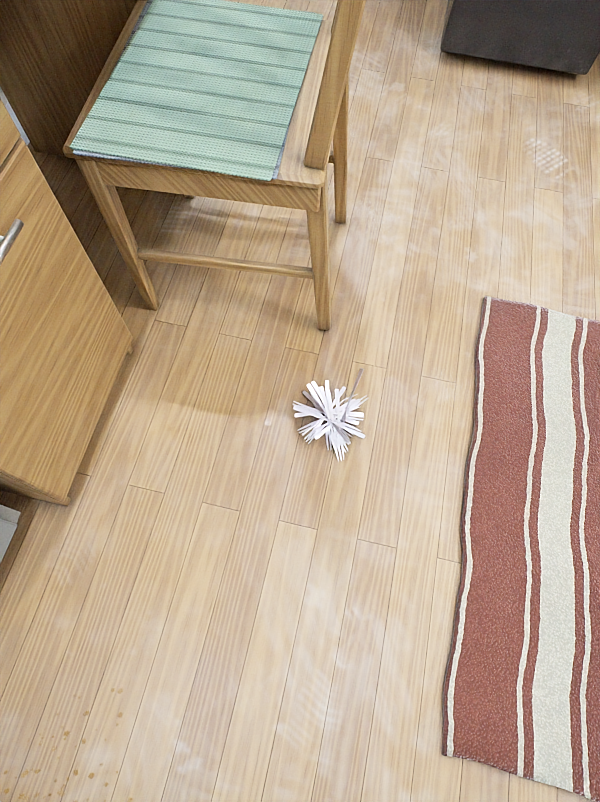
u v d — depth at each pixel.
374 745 0.841
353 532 0.985
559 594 0.938
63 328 0.804
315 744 0.840
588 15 1.376
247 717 0.854
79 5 0.996
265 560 0.960
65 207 1.314
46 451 0.834
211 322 1.177
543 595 0.937
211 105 0.796
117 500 1.002
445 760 0.834
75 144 0.755
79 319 0.847
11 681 0.869
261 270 1.005
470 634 0.903
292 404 1.095
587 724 0.853
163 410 1.083
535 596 0.936
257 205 1.329
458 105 1.511
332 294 1.216
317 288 1.024
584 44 1.442
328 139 0.698
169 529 0.981
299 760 0.831
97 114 0.784
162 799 0.806
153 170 0.784
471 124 1.477
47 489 0.863
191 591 0.935
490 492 1.011
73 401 0.886
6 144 0.596
